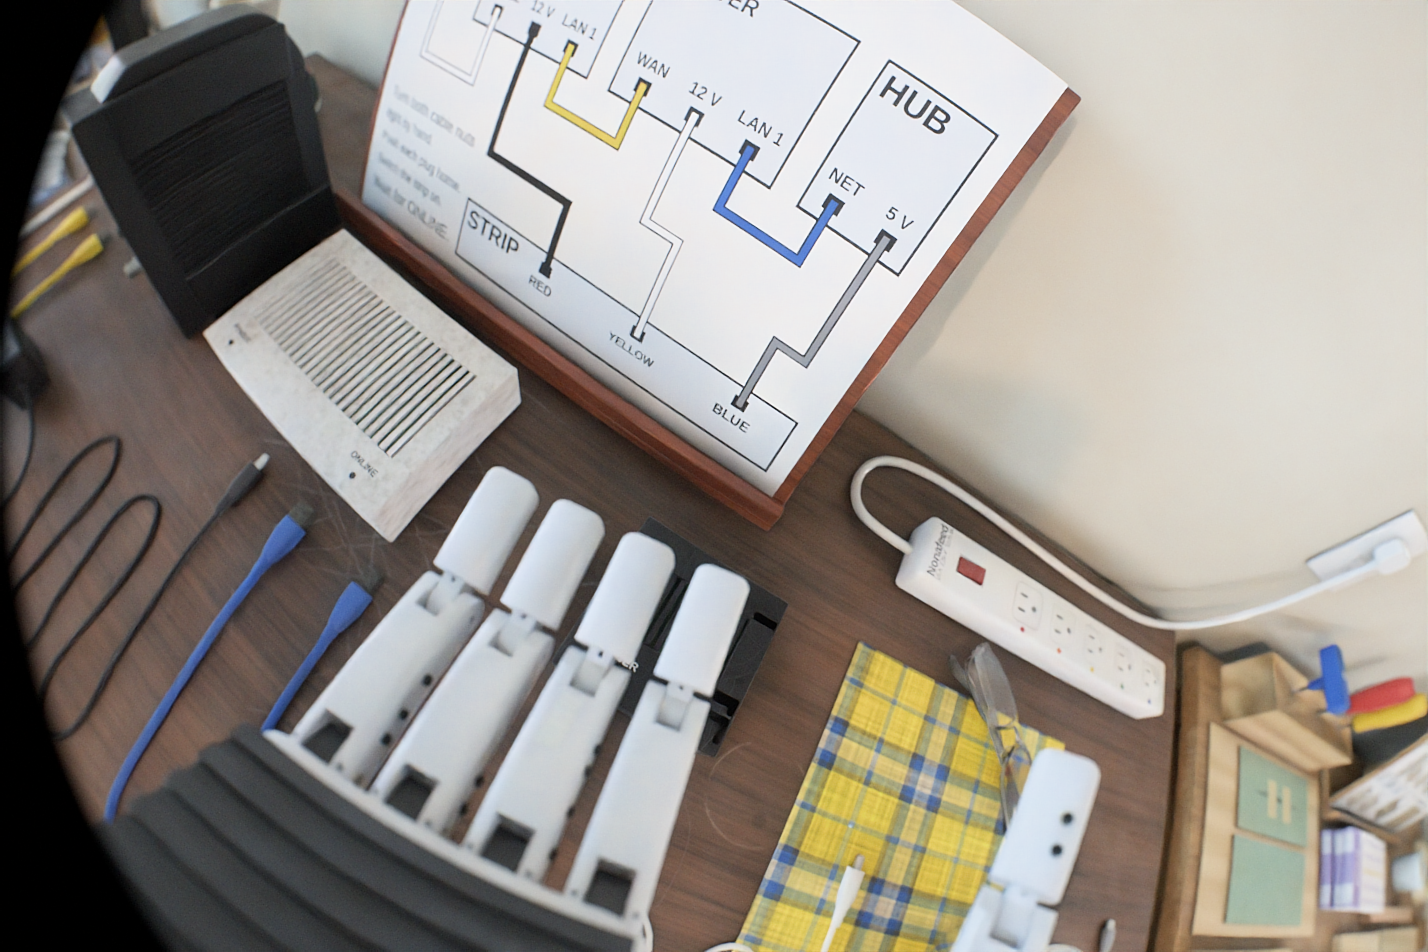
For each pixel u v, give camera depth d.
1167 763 0.398
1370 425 0.283
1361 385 0.270
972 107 0.225
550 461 0.292
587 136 0.253
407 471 0.211
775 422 0.319
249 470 0.178
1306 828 0.435
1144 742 0.399
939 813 0.290
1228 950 0.309
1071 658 0.365
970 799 0.304
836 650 0.322
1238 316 0.282
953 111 0.227
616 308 0.299
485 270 0.299
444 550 0.097
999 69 0.215
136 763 0.081
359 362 0.219
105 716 0.078
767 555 0.333
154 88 0.087
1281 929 0.342
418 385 0.233
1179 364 0.322
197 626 0.135
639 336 0.306
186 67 0.099
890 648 0.340
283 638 0.164
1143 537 0.449
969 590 0.353
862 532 0.377
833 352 0.293
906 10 0.207
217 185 0.158
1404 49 0.141
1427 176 0.173
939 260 0.263
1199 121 0.219
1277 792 0.441
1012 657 0.382
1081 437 0.397
